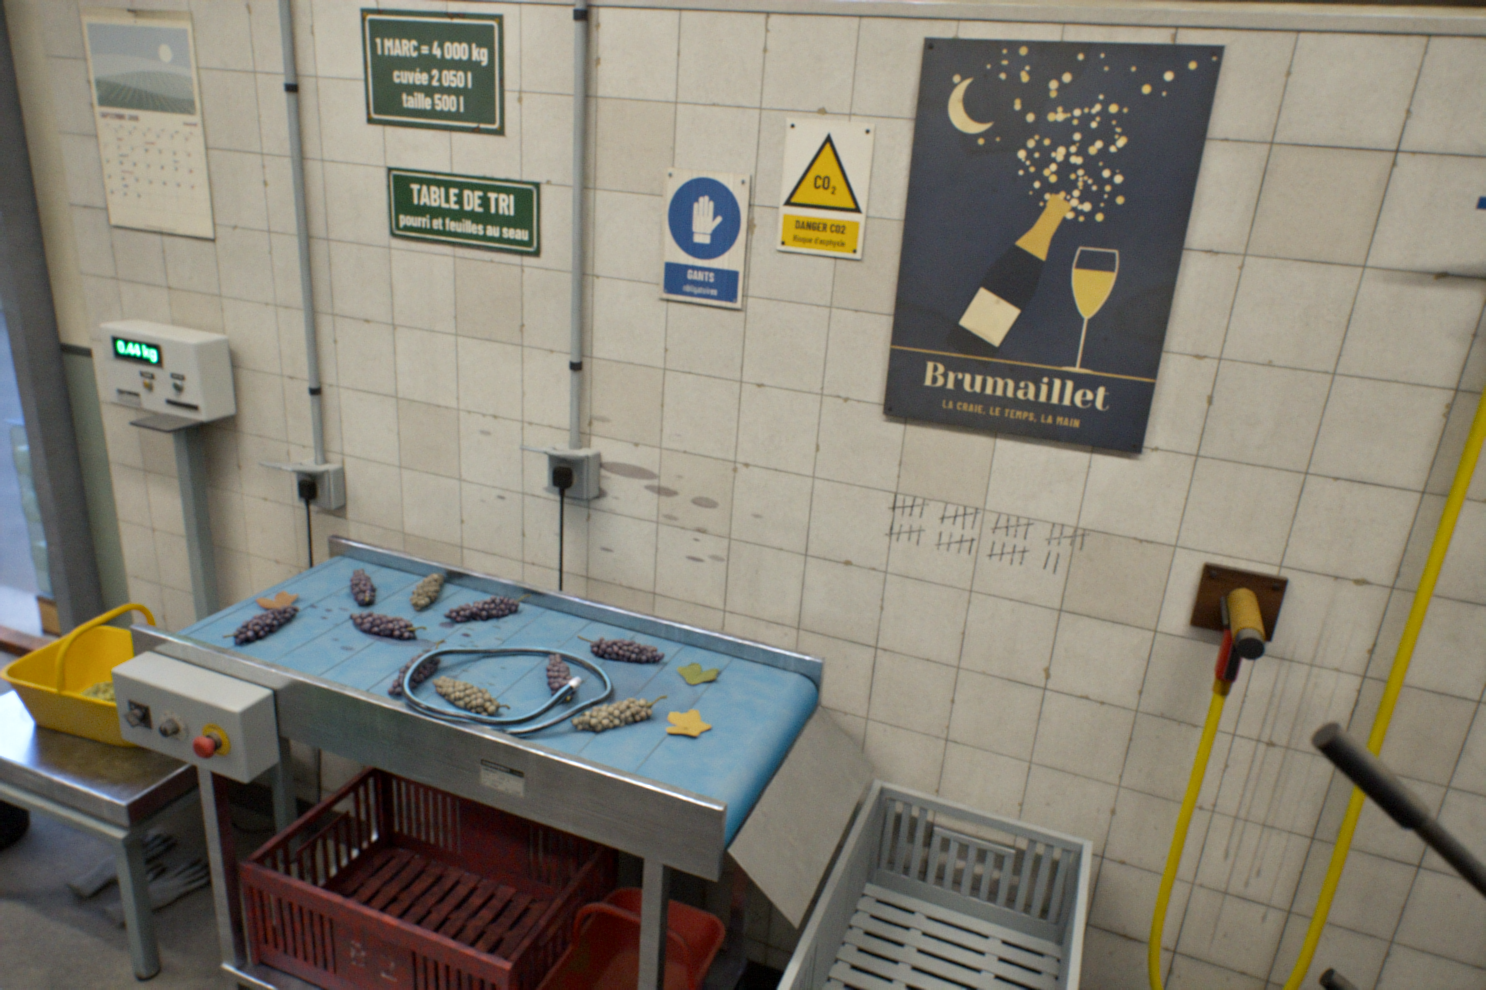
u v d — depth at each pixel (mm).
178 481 2438
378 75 1906
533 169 1849
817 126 1637
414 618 1940
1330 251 1433
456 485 2132
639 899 2090
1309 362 1483
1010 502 1708
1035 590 1737
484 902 2207
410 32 1855
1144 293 1528
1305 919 1736
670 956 2080
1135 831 1802
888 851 1956
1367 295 1432
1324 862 1694
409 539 2225
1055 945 1873
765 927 2181
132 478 2495
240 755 1641
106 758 2145
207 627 1852
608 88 1751
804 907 1492
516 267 1923
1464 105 1331
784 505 1864
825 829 1636
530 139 1833
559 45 1760
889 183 1625
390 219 1989
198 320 2260
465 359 2028
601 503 2011
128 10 2054
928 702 1876
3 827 2497
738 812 1500
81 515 2576
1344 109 1378
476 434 2073
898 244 1649
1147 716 1731
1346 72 1366
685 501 1939
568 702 1701
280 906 1941
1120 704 1742
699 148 1723
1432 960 1677
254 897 1958
